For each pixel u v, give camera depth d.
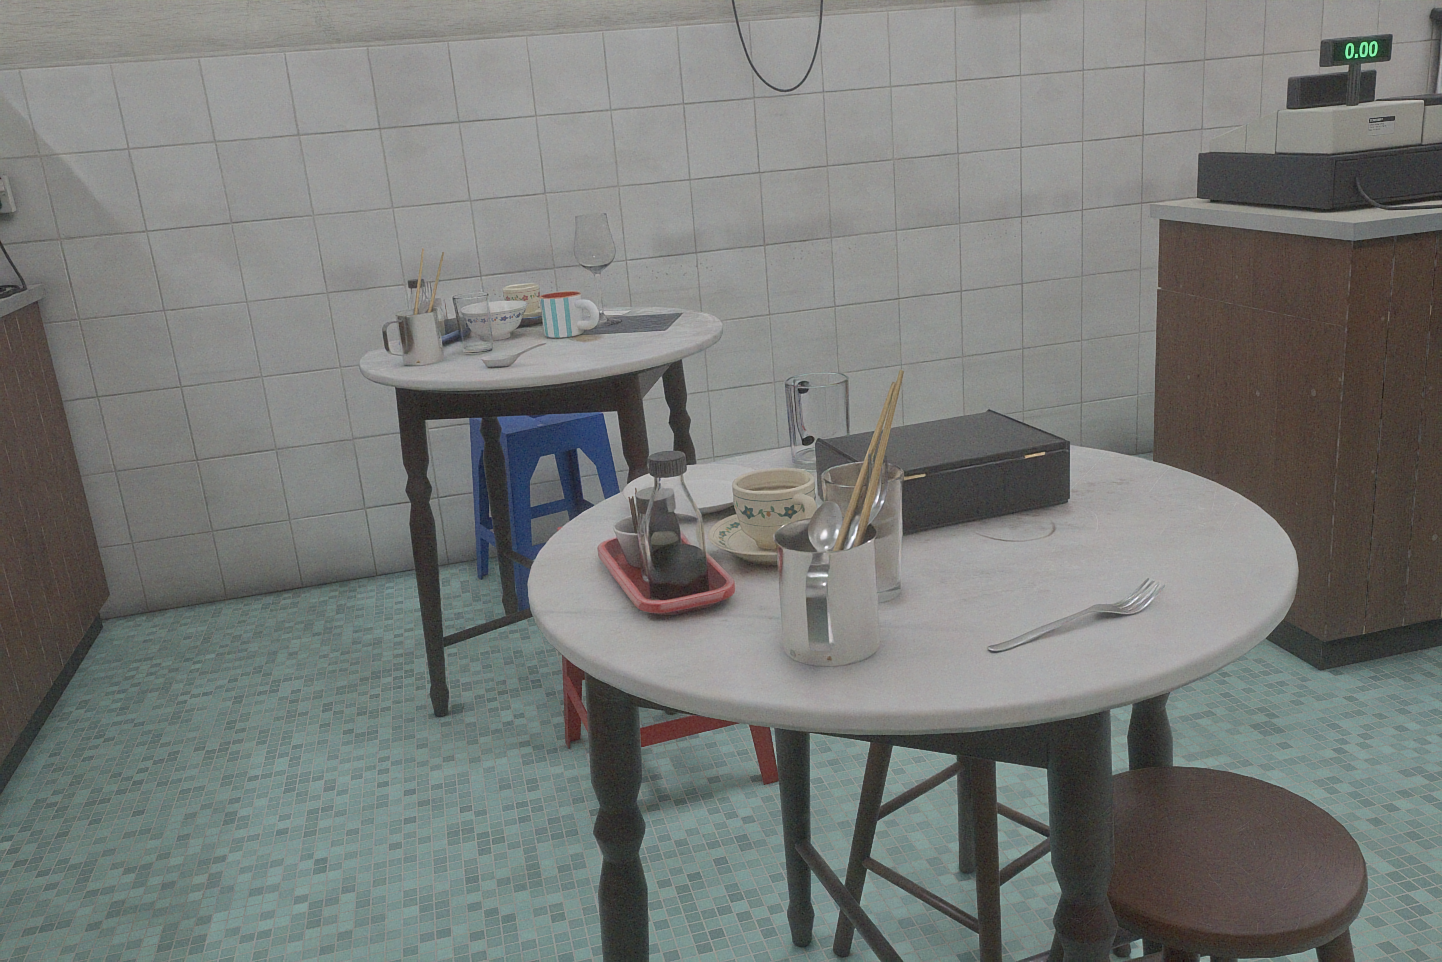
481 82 3.156
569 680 2.321
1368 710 2.303
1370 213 2.262
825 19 3.332
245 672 2.876
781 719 0.929
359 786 2.330
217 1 2.966
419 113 3.139
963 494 1.265
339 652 2.943
